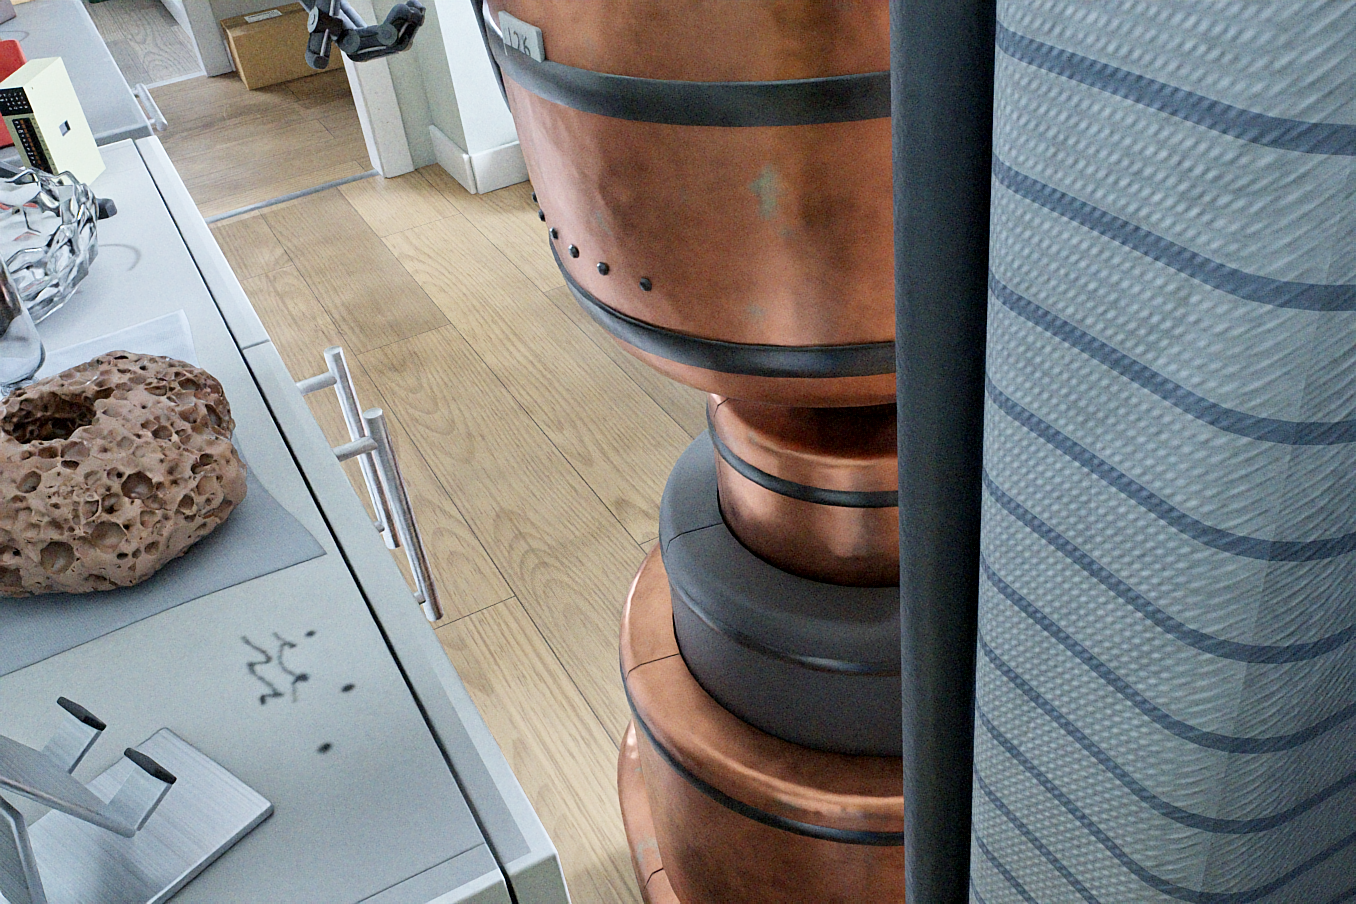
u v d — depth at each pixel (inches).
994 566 11.08
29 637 22.04
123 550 21.53
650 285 24.99
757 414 31.63
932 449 11.39
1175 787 9.94
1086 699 10.51
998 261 9.46
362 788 18.42
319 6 27.40
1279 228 7.11
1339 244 7.01
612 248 25.11
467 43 108.68
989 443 10.51
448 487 78.79
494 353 91.64
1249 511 8.21
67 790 16.33
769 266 23.43
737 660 33.21
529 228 108.25
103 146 42.52
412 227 111.23
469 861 17.16
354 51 28.22
